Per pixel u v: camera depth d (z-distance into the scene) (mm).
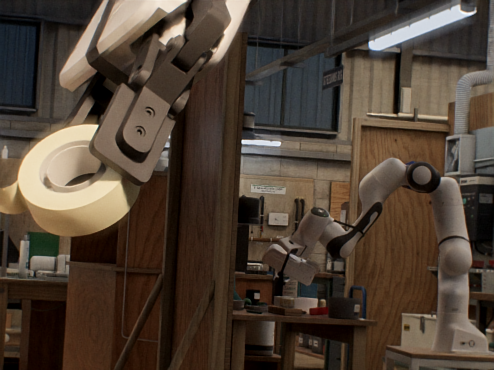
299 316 4809
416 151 9589
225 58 4739
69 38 16676
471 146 8921
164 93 677
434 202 5234
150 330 5848
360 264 9473
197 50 673
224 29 671
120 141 660
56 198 668
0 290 7932
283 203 16886
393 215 9536
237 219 4692
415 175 5167
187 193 5437
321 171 17074
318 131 17125
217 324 4664
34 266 9117
